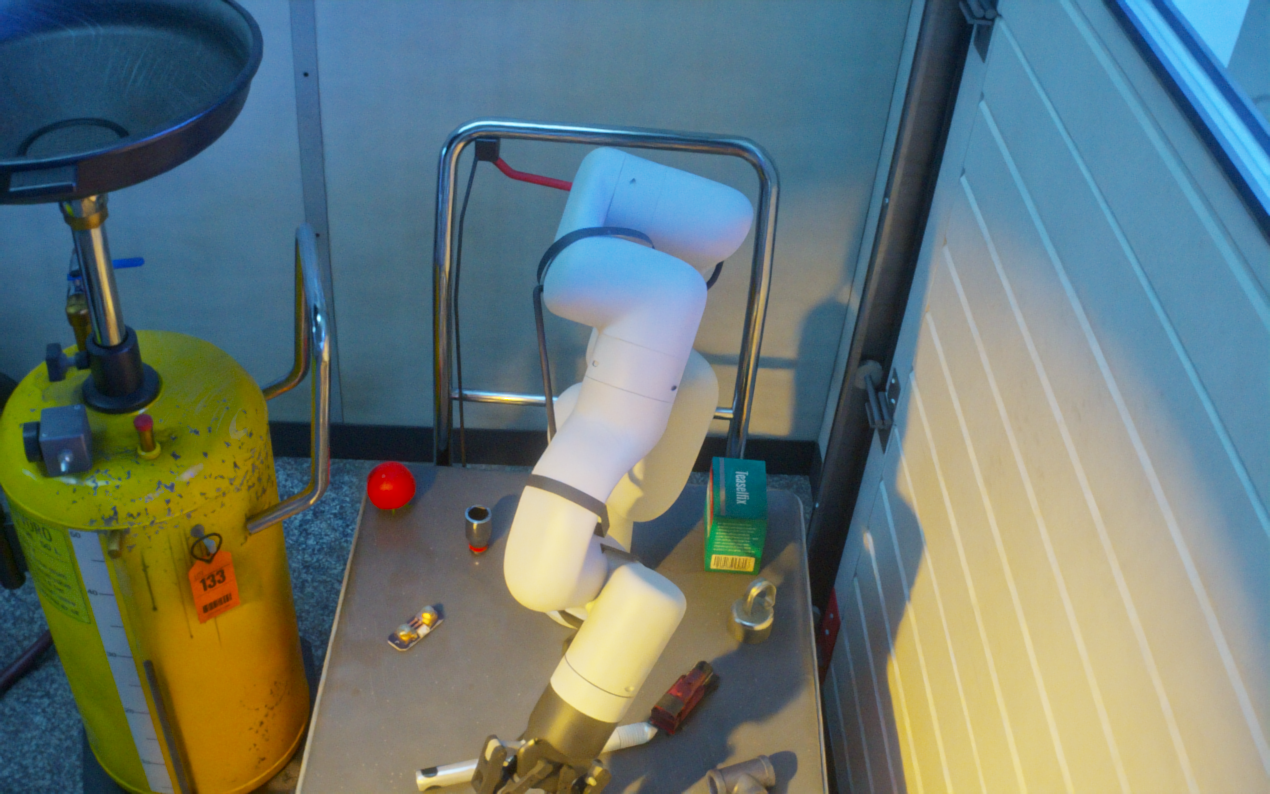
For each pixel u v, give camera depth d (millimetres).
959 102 1573
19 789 1956
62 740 2032
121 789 1854
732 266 2310
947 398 1595
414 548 1710
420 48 2018
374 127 2105
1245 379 898
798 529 1802
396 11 1975
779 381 2484
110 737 1745
